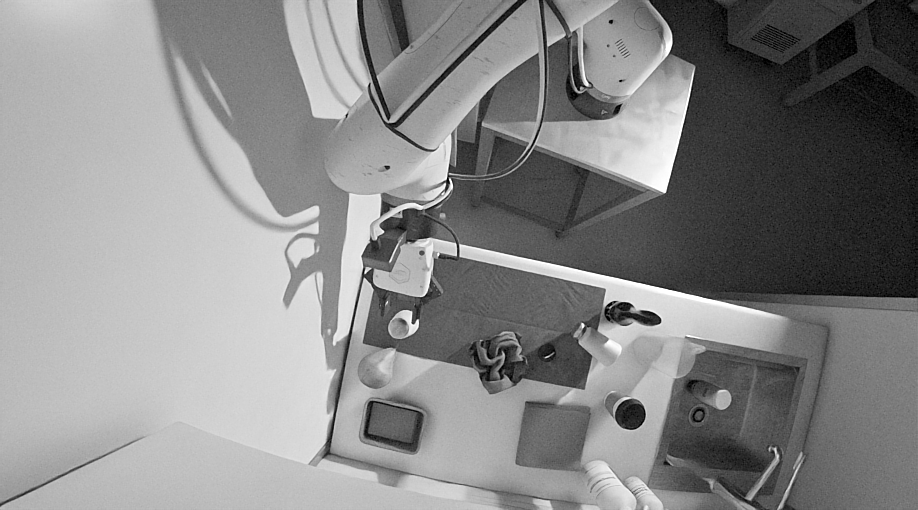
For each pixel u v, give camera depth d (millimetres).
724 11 1740
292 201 425
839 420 698
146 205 214
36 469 144
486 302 794
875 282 1670
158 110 205
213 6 221
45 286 149
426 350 790
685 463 794
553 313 793
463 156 1697
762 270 1674
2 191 117
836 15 1191
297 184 428
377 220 453
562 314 793
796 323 793
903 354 573
